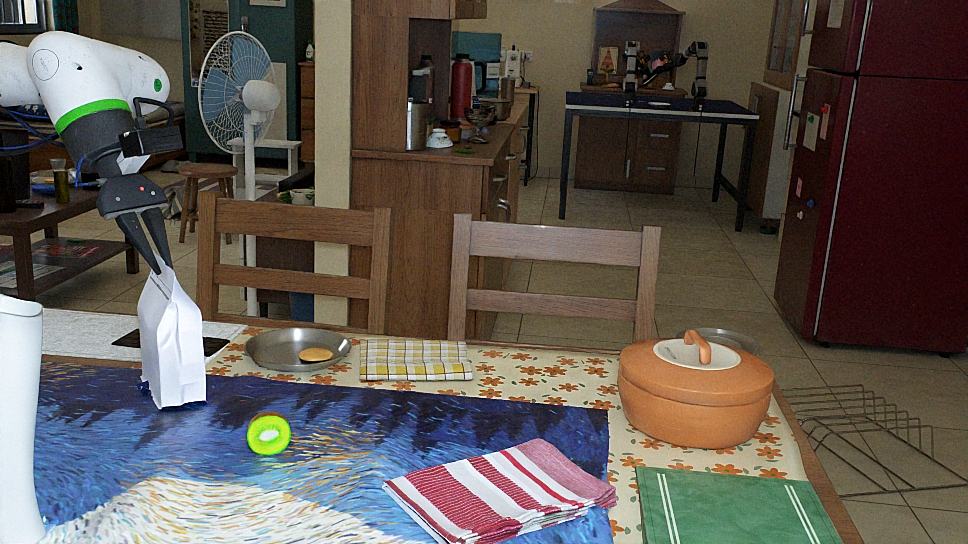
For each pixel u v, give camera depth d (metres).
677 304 4.500
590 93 6.988
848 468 2.917
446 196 3.038
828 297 3.916
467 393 1.421
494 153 3.100
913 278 3.860
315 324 2.045
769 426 1.363
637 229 6.063
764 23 7.312
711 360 1.312
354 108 2.993
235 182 5.552
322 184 3.049
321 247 3.107
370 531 1.031
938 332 3.908
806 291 3.943
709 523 1.056
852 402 3.433
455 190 3.030
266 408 1.331
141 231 1.324
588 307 1.969
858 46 3.648
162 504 1.056
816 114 4.012
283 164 7.760
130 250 4.489
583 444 1.271
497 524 1.021
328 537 1.011
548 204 6.712
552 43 7.513
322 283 2.029
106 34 7.867
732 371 1.281
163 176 6.966
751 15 7.306
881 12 3.607
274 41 7.236
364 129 3.008
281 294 3.863
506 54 7.250
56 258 4.174
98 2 7.804
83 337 1.565
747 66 7.408
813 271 3.894
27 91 1.495
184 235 5.124
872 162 3.755
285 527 1.033
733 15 7.319
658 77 7.431
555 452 1.196
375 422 1.303
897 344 3.939
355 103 2.989
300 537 1.015
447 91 3.924
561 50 7.520
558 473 1.161
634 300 1.964
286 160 7.962
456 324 1.982
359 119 3.001
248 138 3.265
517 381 1.478
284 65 7.275
